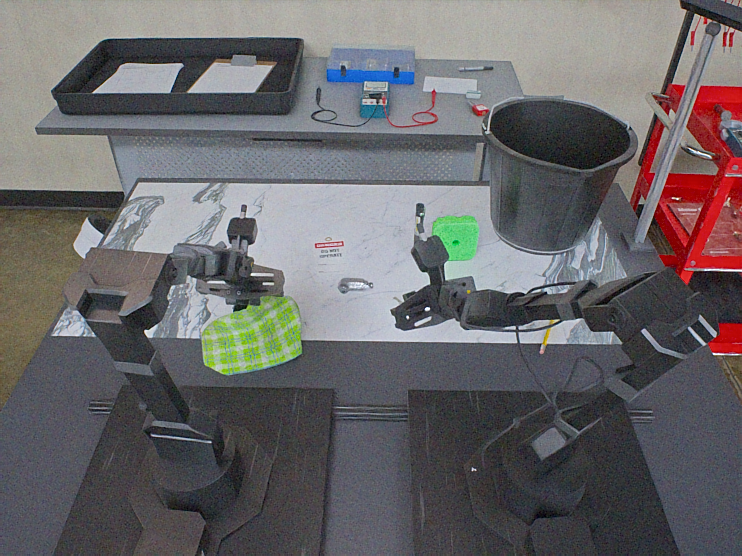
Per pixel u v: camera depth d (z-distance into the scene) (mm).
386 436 1018
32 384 1099
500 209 1368
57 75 2365
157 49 2179
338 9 2164
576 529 810
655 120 1891
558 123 1441
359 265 1364
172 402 732
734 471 965
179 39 2160
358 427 1032
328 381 1109
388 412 1031
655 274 610
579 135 1430
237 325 1163
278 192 1596
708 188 2029
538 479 837
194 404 1035
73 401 1070
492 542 851
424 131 1774
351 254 1395
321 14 2178
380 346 1176
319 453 962
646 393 1088
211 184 1626
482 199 1573
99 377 1113
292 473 934
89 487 913
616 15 2135
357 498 931
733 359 2084
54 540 875
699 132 1625
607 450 966
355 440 1012
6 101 2445
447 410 1027
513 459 861
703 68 1142
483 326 868
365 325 1218
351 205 1549
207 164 2013
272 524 870
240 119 1832
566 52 2230
